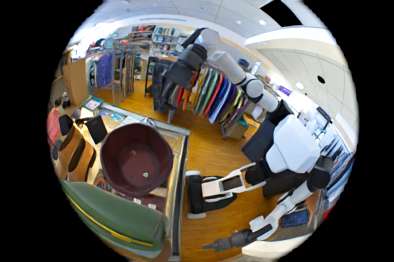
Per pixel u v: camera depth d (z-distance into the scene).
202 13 1.217
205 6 0.854
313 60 0.459
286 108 0.321
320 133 1.311
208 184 0.539
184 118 1.970
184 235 0.419
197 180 0.863
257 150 1.486
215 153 1.546
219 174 1.244
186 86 0.281
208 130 1.961
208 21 1.650
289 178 0.747
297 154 0.204
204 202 0.728
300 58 0.800
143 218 0.069
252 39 1.608
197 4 0.801
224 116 1.338
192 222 0.590
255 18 0.736
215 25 1.746
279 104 0.351
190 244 0.321
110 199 0.063
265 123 1.249
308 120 1.956
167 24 1.611
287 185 0.710
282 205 0.199
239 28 1.483
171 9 1.040
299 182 0.530
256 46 1.686
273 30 0.772
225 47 2.250
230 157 1.588
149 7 0.707
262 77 2.609
